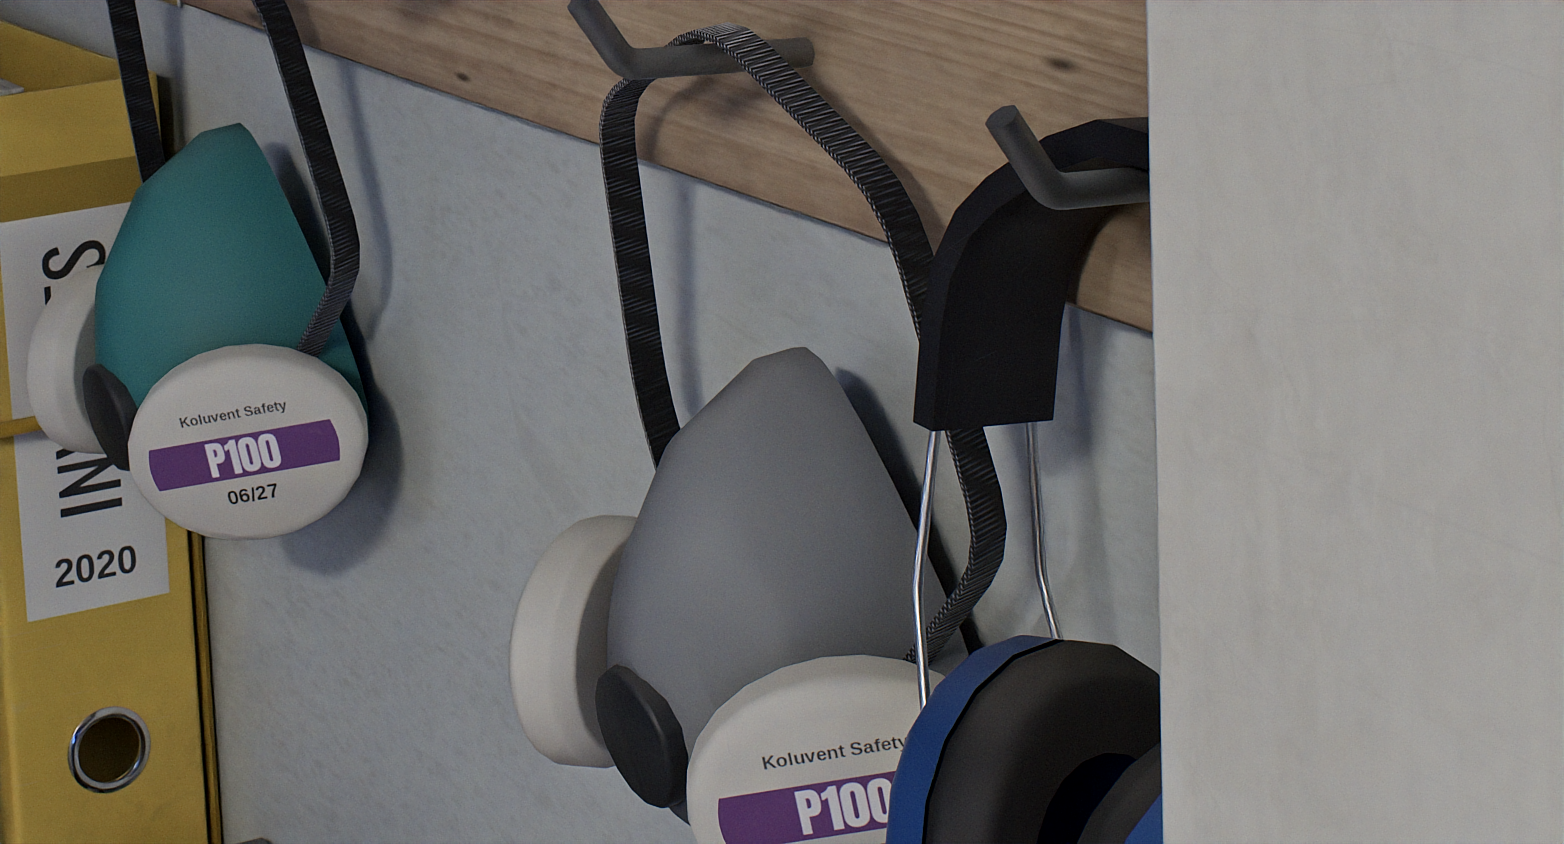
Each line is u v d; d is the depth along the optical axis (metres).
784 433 0.990
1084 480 0.947
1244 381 0.640
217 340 1.293
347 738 1.376
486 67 1.164
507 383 1.225
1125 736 0.864
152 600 1.460
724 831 0.953
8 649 1.436
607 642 1.026
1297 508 0.633
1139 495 0.927
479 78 1.169
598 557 1.049
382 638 1.338
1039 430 0.962
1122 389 0.928
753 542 0.980
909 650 0.965
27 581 1.436
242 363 1.261
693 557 0.985
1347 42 0.607
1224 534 0.650
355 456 1.266
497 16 1.153
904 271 0.928
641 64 0.972
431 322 1.270
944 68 0.942
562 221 1.177
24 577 1.435
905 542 0.984
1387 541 0.614
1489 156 0.583
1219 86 0.636
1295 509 0.633
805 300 1.055
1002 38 0.918
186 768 1.476
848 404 0.996
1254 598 0.645
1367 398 0.614
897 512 0.986
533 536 1.223
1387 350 0.608
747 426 0.992
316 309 1.272
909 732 0.878
